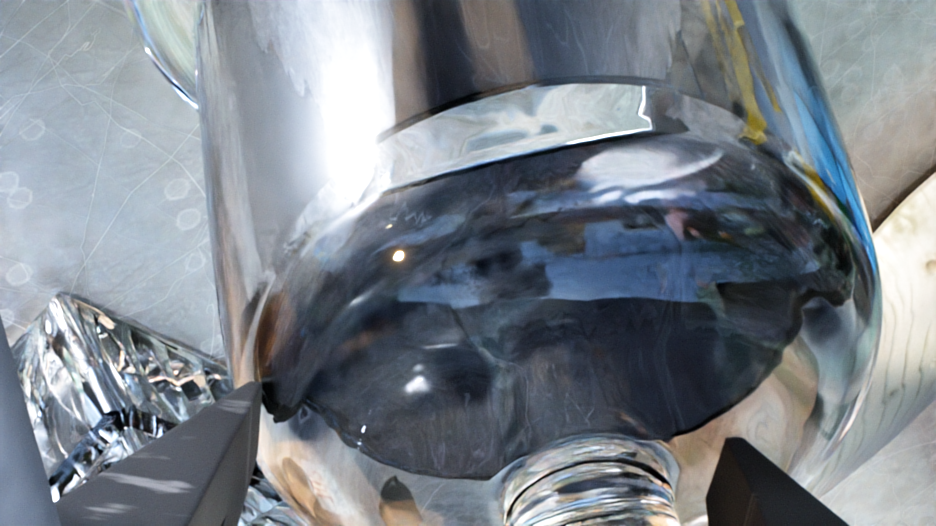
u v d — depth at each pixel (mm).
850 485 602
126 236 437
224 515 238
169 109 420
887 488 610
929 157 520
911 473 610
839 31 479
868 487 606
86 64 405
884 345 519
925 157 519
